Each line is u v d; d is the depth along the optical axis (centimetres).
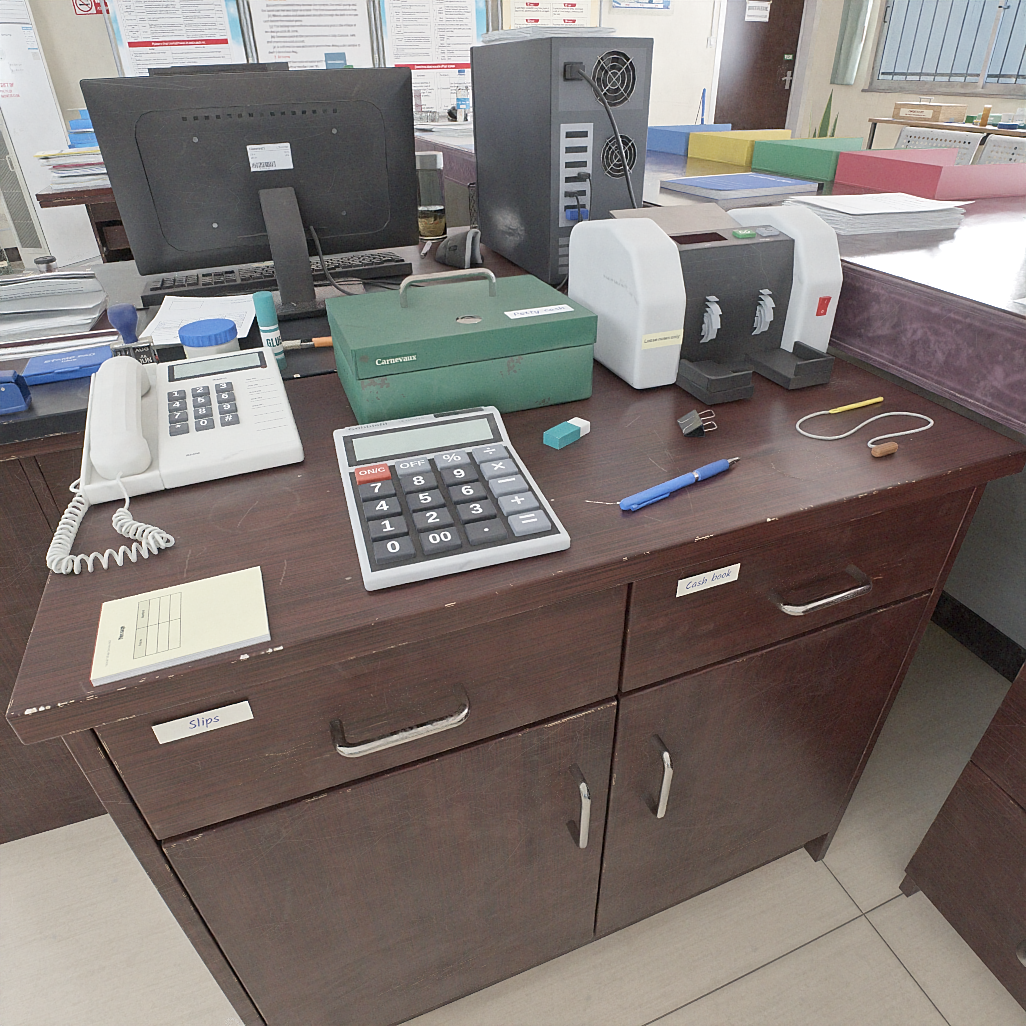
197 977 92.0
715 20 574.0
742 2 589.1
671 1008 88.3
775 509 54.6
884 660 77.4
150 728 44.3
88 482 56.8
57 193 232.3
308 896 60.2
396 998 76.6
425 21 485.4
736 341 78.0
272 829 53.8
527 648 53.7
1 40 373.5
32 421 72.2
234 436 61.3
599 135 99.9
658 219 81.3
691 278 71.9
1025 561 127.4
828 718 79.6
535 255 112.0
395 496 53.7
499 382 68.0
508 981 91.5
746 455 62.2
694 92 600.3
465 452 58.4
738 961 93.0
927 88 532.2
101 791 45.8
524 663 54.5
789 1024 86.3
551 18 514.1
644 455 62.5
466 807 61.9
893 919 97.0
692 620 59.8
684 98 599.8
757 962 92.8
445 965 76.6
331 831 56.6
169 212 97.3
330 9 461.1
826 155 136.5
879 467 60.0
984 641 138.4
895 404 71.2
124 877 104.0
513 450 59.7
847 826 109.7
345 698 49.3
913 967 91.4
